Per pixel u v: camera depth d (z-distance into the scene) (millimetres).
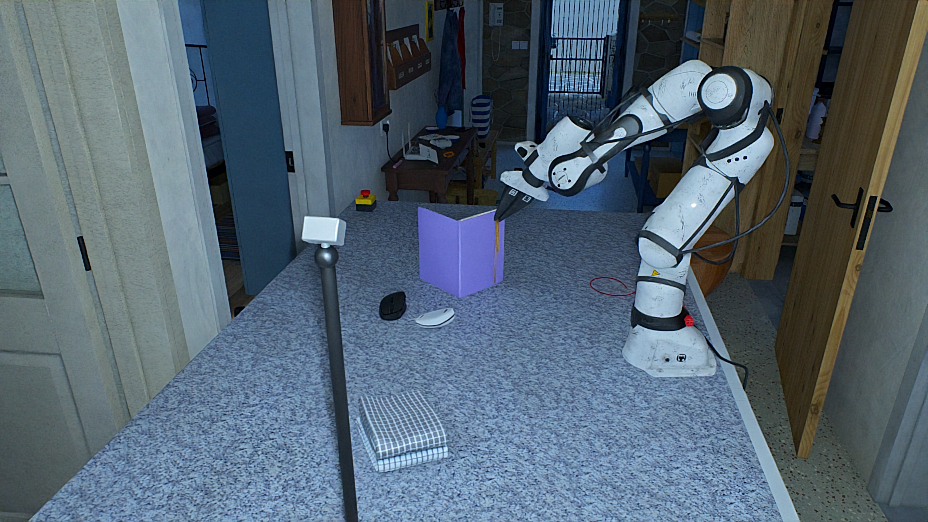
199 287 1774
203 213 1750
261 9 2943
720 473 1193
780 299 3719
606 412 1363
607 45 10053
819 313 2410
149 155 1524
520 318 1749
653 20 6556
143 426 1319
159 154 1562
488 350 1595
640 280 1476
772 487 1163
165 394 1423
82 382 1664
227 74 3094
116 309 1598
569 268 2059
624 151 7051
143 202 1495
